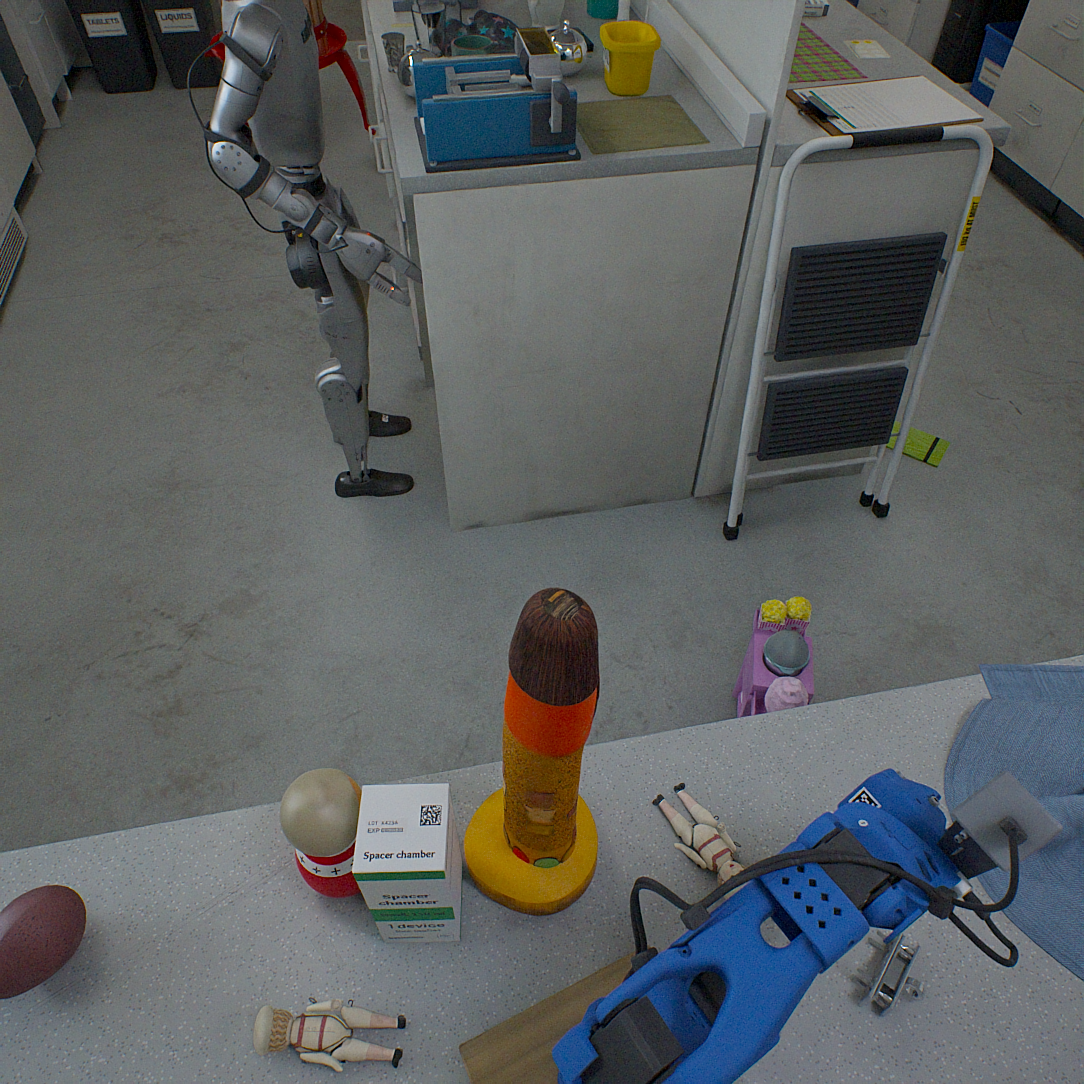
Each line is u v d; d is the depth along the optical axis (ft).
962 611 6.509
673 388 6.308
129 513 7.114
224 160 4.822
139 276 9.518
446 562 6.789
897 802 1.580
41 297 9.225
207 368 8.424
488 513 6.923
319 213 5.061
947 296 5.869
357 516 7.114
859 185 5.343
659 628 6.379
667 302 5.716
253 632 6.323
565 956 2.056
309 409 8.022
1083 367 8.558
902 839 1.484
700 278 5.625
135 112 12.419
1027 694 2.548
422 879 1.747
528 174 4.858
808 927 1.324
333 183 11.017
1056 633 6.380
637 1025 1.289
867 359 6.486
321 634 6.317
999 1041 1.945
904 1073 1.901
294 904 2.132
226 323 8.934
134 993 1.995
